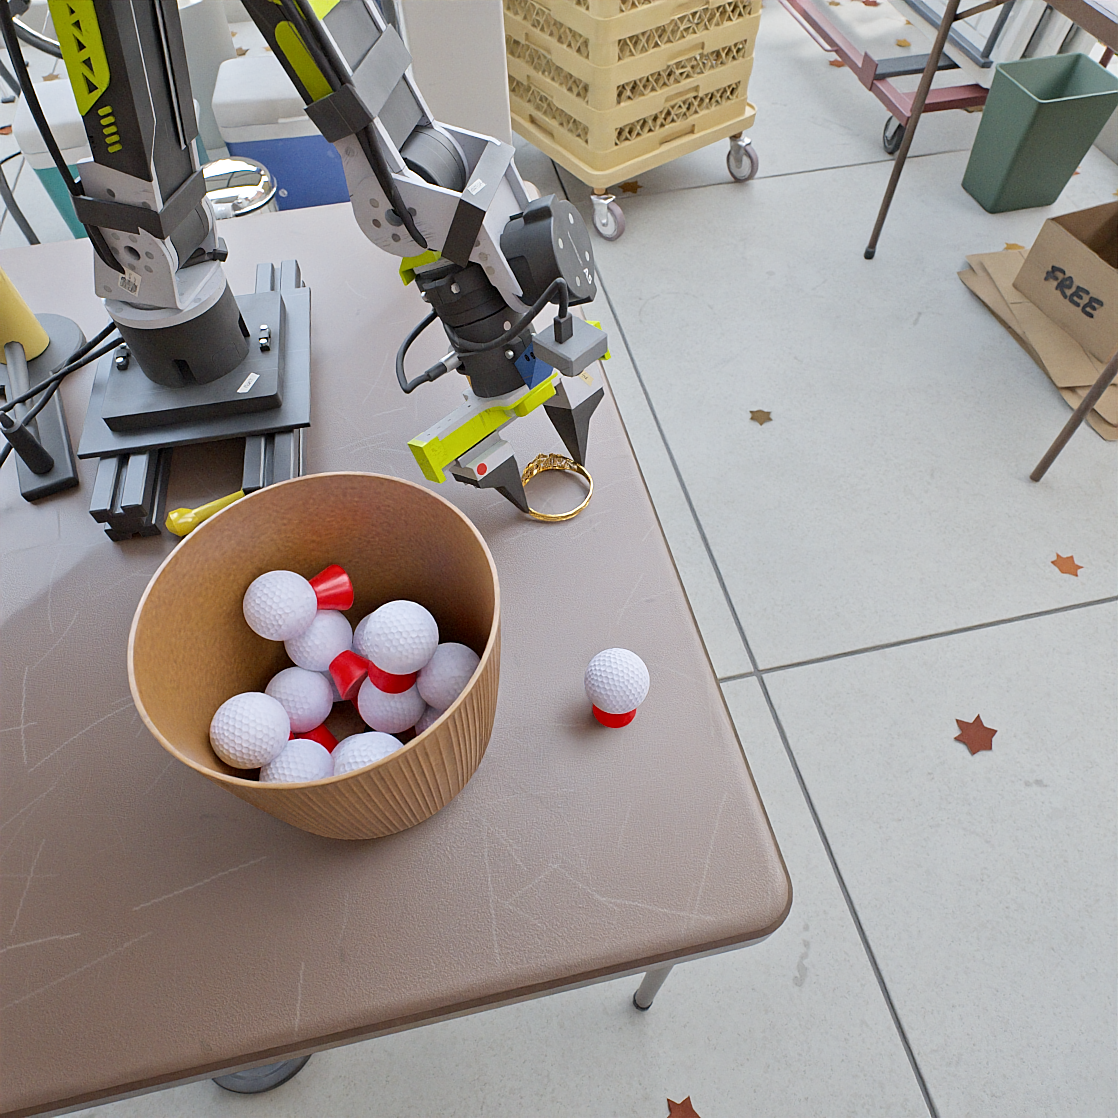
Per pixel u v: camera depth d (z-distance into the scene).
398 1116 1.005
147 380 0.667
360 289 0.832
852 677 1.343
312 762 0.451
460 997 0.454
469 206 0.471
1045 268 1.781
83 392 0.750
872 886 1.151
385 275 0.845
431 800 0.451
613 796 0.517
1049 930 1.112
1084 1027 1.045
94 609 0.609
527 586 0.613
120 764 0.537
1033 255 1.800
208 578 0.462
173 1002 0.454
